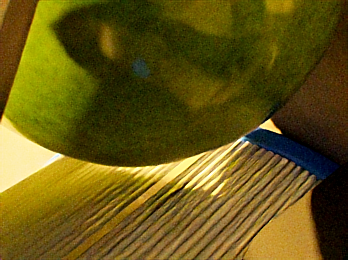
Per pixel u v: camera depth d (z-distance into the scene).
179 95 0.083
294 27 0.087
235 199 0.119
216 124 0.090
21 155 0.174
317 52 0.095
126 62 0.079
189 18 0.078
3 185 0.180
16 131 0.094
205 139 0.093
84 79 0.081
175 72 0.081
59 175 0.130
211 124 0.090
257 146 0.134
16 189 0.132
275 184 0.125
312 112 0.135
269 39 0.085
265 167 0.129
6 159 0.177
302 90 0.135
